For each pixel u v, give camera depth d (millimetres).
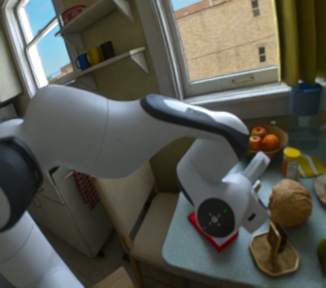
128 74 1096
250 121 746
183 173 330
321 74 440
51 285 295
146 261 710
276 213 333
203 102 838
